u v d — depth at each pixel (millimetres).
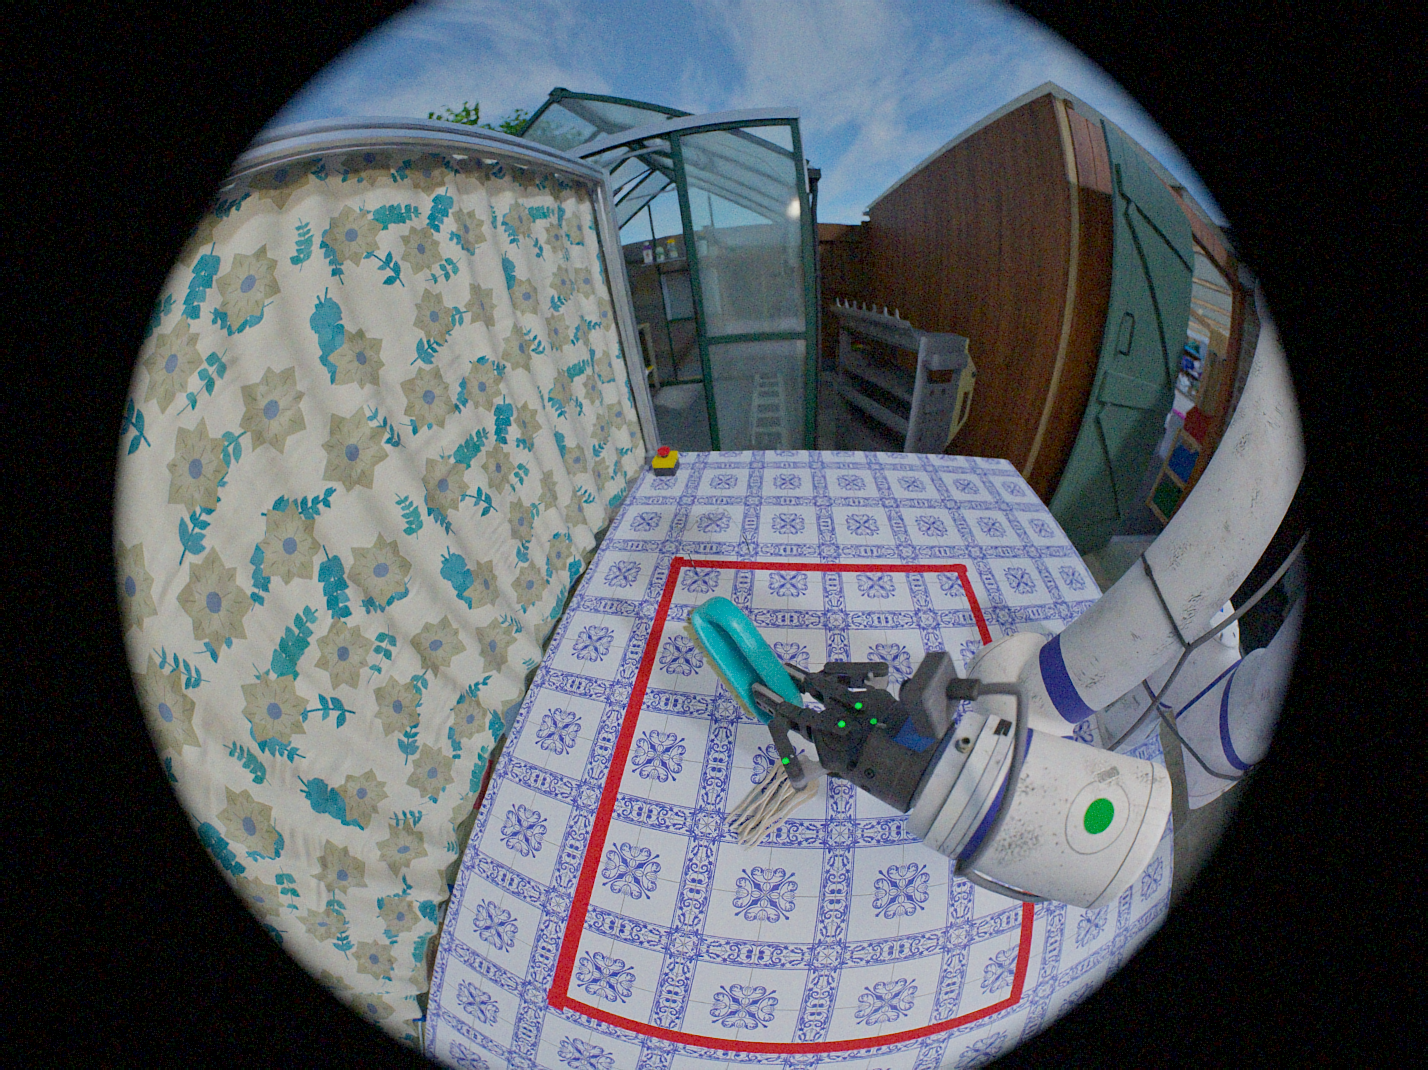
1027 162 535
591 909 280
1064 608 514
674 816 394
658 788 428
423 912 191
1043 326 929
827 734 230
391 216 212
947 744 166
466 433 450
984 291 1302
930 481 912
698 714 518
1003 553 666
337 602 247
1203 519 72
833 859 318
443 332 373
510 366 542
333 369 218
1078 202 444
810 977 184
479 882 283
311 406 198
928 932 193
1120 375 646
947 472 938
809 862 321
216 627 83
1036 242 765
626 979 193
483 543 504
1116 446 849
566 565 750
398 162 171
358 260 200
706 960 222
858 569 706
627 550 841
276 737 126
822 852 329
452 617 423
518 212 445
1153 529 1325
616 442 1002
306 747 160
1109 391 695
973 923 176
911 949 180
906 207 1880
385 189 179
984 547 691
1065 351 877
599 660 612
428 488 388
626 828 381
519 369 560
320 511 232
